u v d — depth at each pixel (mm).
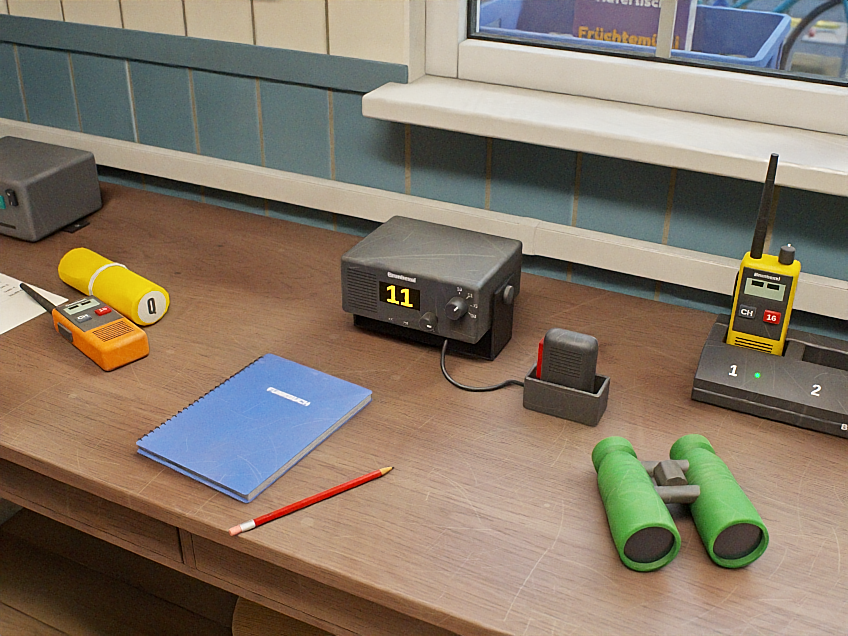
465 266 1097
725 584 823
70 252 1274
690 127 1143
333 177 1426
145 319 1193
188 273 1334
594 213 1263
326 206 1419
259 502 915
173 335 1186
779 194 1144
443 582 825
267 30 1362
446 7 1275
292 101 1397
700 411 1050
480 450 988
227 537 885
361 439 1003
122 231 1456
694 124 1154
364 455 980
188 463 947
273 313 1236
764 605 801
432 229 1185
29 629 1754
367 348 1162
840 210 1119
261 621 1193
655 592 815
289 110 1406
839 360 1062
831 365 1069
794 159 1051
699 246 1217
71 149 1481
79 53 1540
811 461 972
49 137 1617
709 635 773
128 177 1612
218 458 954
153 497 920
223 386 1067
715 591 816
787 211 1148
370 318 1220
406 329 1196
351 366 1127
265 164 1470
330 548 861
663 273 1225
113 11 1471
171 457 955
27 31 1561
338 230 1464
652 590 817
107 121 1578
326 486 936
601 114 1184
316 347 1163
